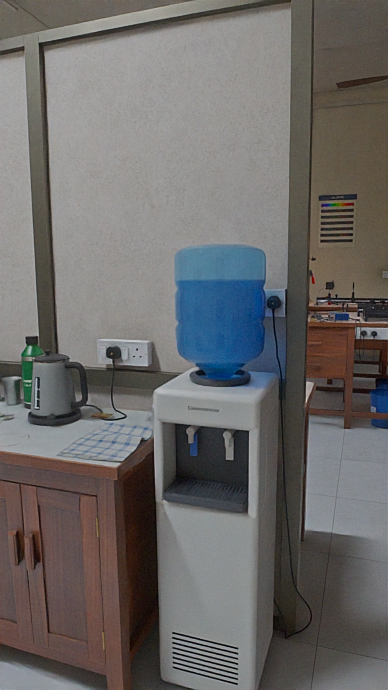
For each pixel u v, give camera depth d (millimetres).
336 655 1648
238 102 1552
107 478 1294
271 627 1690
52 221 1838
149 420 1678
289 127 1514
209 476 1482
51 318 1878
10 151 1851
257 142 1553
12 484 1441
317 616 1842
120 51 1651
